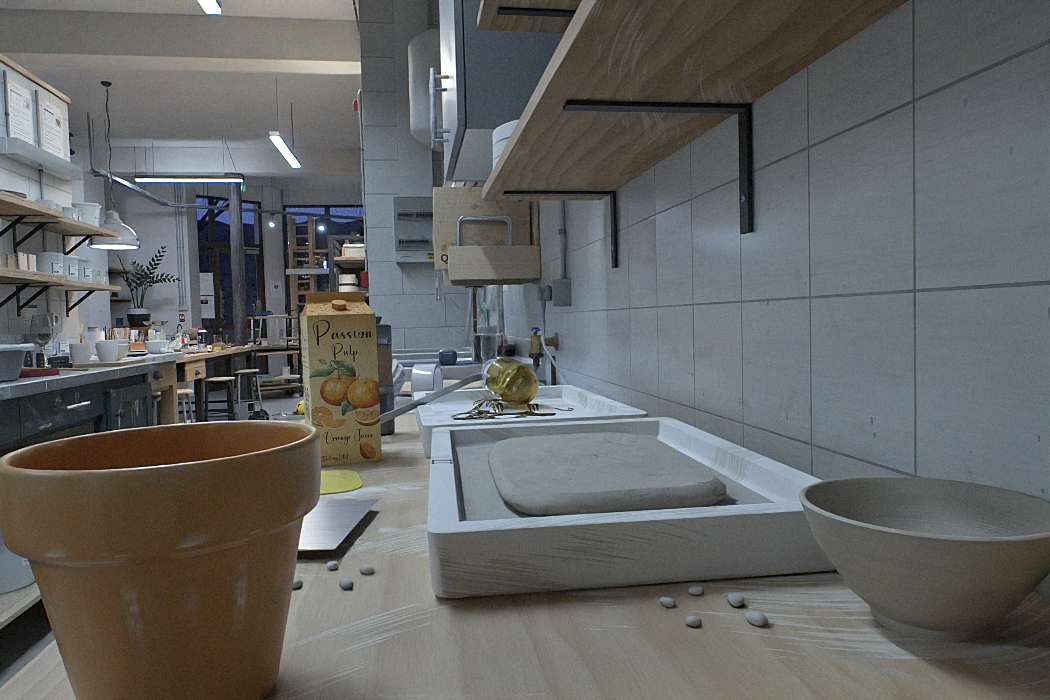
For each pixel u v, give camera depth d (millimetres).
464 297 4274
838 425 670
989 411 493
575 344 1746
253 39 5385
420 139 3774
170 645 305
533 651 394
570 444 778
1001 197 477
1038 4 444
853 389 645
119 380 2991
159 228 10576
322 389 915
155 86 6863
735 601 444
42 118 3629
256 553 322
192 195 10948
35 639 2375
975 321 503
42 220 3291
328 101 7473
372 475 860
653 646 396
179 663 308
